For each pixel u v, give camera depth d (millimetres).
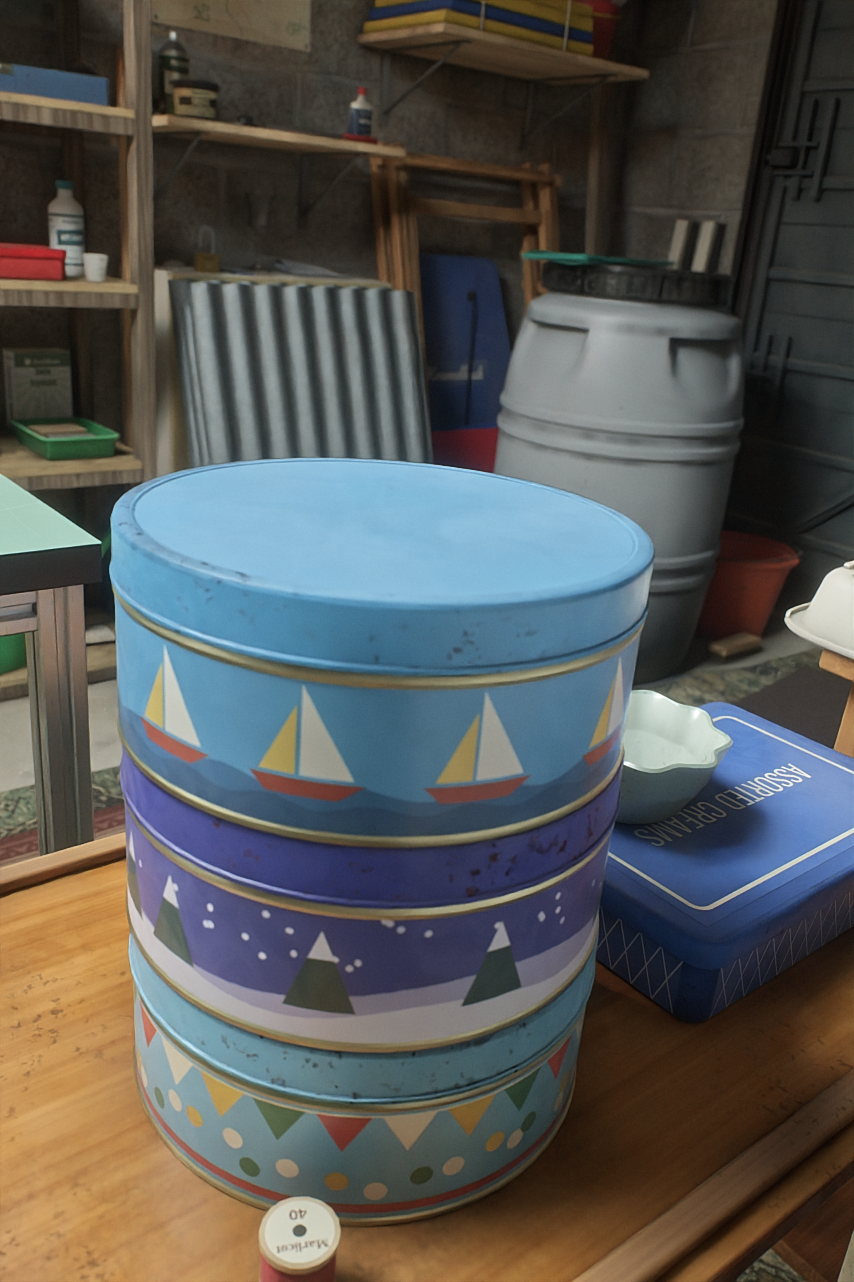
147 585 353
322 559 355
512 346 3334
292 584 327
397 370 2562
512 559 373
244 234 2660
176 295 2290
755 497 3215
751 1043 527
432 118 2881
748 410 3147
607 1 2769
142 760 384
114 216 2448
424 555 369
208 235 2603
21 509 772
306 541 374
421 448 2598
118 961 547
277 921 366
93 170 2386
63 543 703
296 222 2737
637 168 3317
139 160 2030
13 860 1681
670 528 2388
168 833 381
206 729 351
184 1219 410
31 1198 414
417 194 2933
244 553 355
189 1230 406
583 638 351
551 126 3141
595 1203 432
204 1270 391
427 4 2472
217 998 390
